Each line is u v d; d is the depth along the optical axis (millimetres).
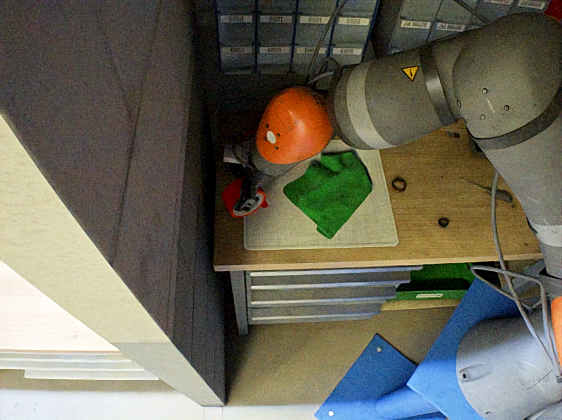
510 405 744
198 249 954
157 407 1626
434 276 1790
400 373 1736
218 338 1436
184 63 772
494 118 410
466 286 1752
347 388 1696
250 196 888
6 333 874
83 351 880
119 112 376
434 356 870
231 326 1814
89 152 302
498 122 409
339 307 1476
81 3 276
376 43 980
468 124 445
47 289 396
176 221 676
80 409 1596
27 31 204
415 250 1040
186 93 806
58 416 1574
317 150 749
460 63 437
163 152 577
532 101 384
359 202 1081
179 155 725
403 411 1381
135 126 437
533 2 787
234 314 1841
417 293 1656
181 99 746
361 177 1122
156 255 522
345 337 1816
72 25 263
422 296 1691
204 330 1023
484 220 1097
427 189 1136
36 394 1609
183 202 752
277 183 1113
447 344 884
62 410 1588
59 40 245
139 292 435
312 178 1113
